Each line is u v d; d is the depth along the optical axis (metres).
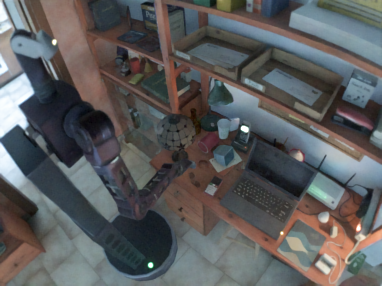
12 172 2.247
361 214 0.944
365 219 0.901
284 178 1.111
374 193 0.976
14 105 3.026
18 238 1.406
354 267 1.292
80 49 1.604
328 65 0.882
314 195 1.134
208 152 1.380
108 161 0.629
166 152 1.396
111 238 0.994
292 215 1.099
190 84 1.500
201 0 0.748
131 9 1.507
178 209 1.577
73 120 0.595
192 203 1.374
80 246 1.745
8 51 3.145
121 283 1.558
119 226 1.612
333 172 1.209
